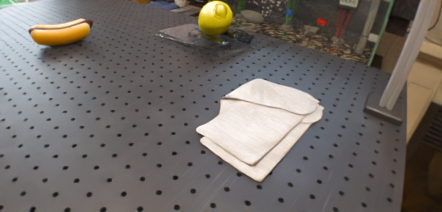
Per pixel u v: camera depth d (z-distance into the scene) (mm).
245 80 452
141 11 851
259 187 261
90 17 777
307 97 393
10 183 244
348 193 248
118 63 497
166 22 747
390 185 259
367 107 369
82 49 553
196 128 334
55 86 414
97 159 281
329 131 336
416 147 819
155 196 244
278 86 421
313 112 366
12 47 560
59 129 322
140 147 300
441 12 735
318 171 275
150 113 359
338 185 258
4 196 230
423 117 775
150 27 701
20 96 385
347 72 498
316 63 529
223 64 508
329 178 266
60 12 831
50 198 234
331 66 519
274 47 599
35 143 298
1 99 376
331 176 269
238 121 335
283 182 262
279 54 563
